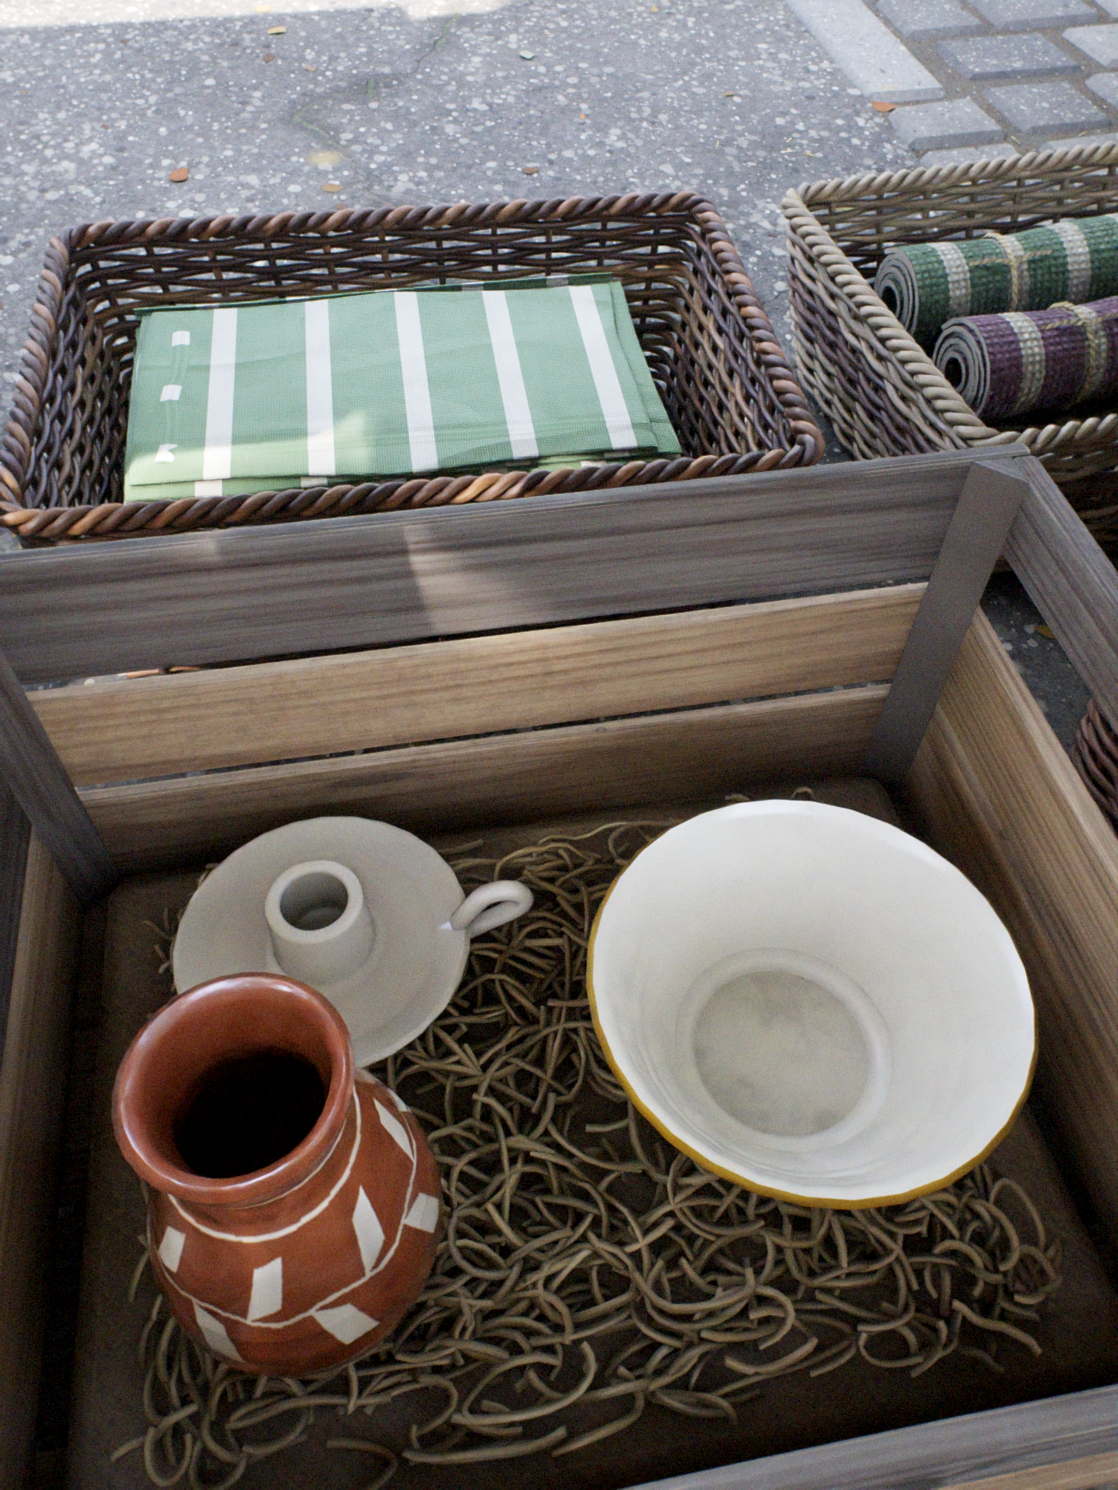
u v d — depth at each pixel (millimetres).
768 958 450
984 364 629
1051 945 447
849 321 670
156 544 389
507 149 1003
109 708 442
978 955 404
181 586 402
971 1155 350
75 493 590
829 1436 375
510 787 527
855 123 1042
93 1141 431
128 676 613
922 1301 398
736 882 441
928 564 463
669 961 432
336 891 448
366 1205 291
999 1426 233
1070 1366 387
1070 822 420
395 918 463
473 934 460
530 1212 405
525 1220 412
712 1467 371
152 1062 268
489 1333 382
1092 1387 387
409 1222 310
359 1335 309
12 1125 402
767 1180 346
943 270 672
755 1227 394
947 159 1003
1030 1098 470
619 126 1033
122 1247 405
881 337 631
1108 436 577
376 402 601
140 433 582
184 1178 248
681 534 426
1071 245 688
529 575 428
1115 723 385
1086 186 772
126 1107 257
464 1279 383
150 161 977
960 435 576
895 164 994
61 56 1100
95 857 503
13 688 421
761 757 545
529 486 525
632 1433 373
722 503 418
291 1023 281
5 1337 375
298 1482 363
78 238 655
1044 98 1082
